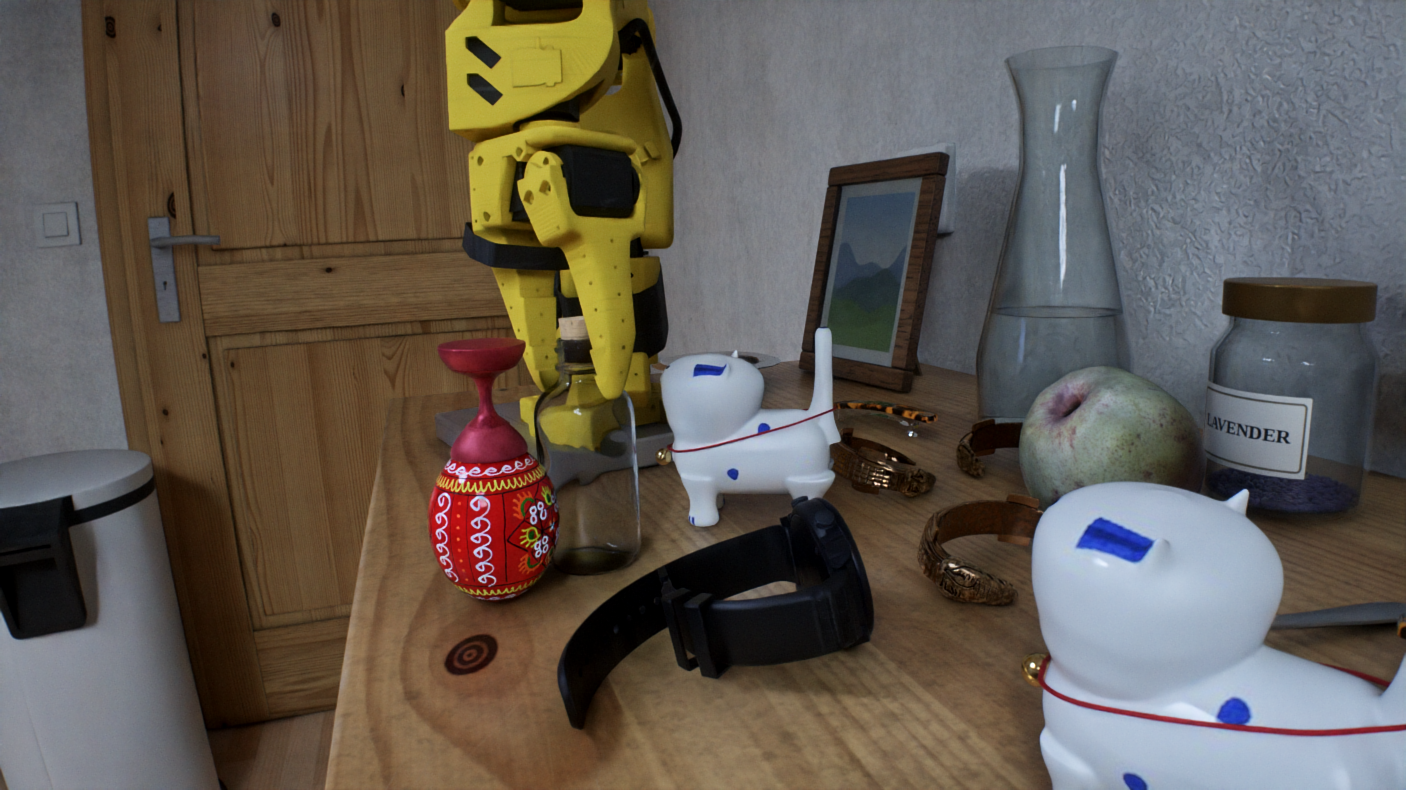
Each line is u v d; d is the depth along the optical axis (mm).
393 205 1619
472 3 299
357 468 1672
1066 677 158
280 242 1551
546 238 290
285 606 1658
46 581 1049
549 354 330
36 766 1084
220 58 1456
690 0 1374
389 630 273
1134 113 550
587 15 300
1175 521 145
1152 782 141
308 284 1580
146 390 1496
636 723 217
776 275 1148
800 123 1033
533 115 306
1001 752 198
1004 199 688
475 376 276
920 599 286
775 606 219
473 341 286
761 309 1211
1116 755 147
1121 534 145
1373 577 278
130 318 1480
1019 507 322
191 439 1541
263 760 1546
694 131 1418
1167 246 537
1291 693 130
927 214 638
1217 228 499
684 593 235
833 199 750
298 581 1661
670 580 270
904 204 673
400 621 280
